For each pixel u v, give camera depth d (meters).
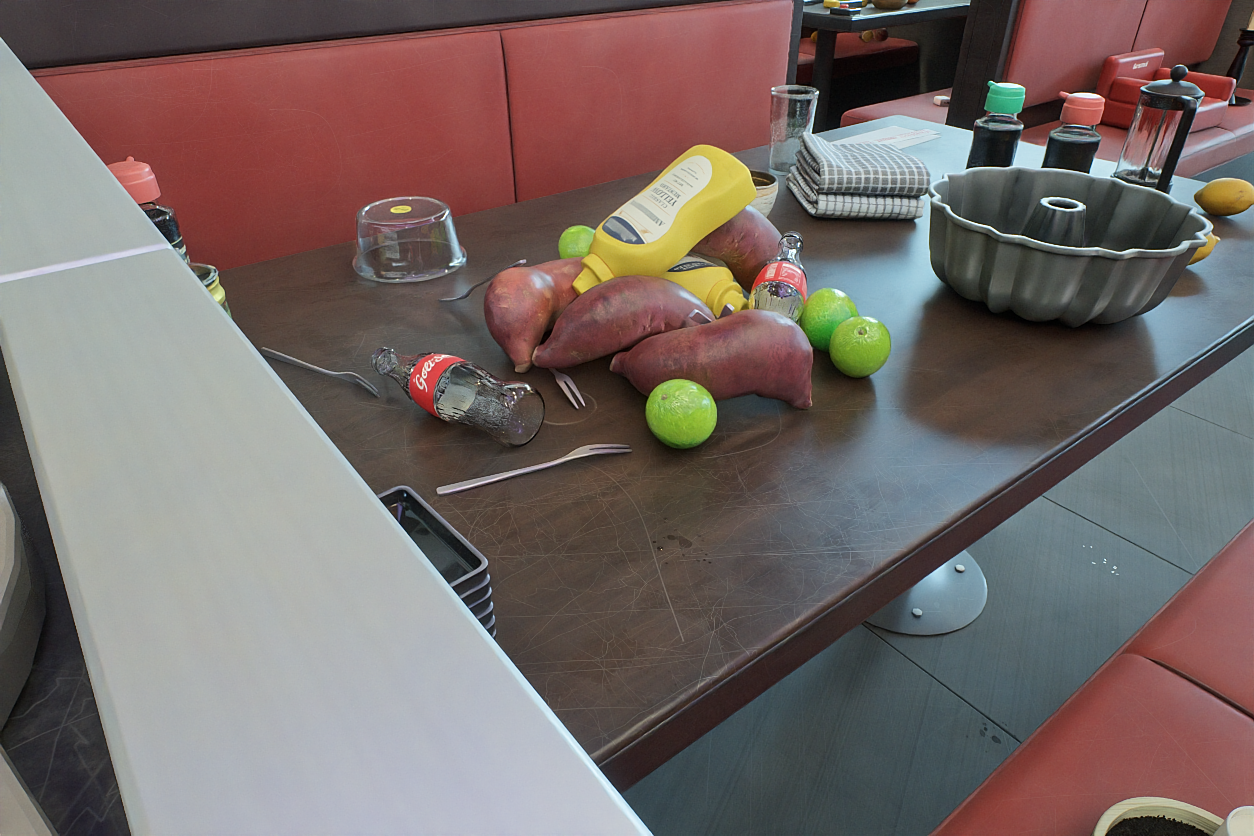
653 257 0.739
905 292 0.887
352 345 0.787
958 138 1.426
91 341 0.120
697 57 1.632
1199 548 1.632
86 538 0.084
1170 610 0.893
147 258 0.147
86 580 0.079
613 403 0.698
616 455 0.634
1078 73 2.606
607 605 0.502
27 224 0.162
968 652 1.413
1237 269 0.937
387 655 0.071
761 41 1.719
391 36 1.284
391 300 0.873
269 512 0.087
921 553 0.555
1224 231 1.040
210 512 0.087
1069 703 0.799
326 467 0.094
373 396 0.708
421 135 1.356
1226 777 0.712
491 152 1.448
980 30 2.369
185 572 0.080
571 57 1.465
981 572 1.570
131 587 0.078
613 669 0.461
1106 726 0.759
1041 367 0.748
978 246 0.792
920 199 1.063
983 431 0.661
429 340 0.795
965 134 1.449
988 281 0.795
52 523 0.087
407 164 1.364
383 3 1.266
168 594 0.077
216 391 0.108
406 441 0.651
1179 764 0.723
